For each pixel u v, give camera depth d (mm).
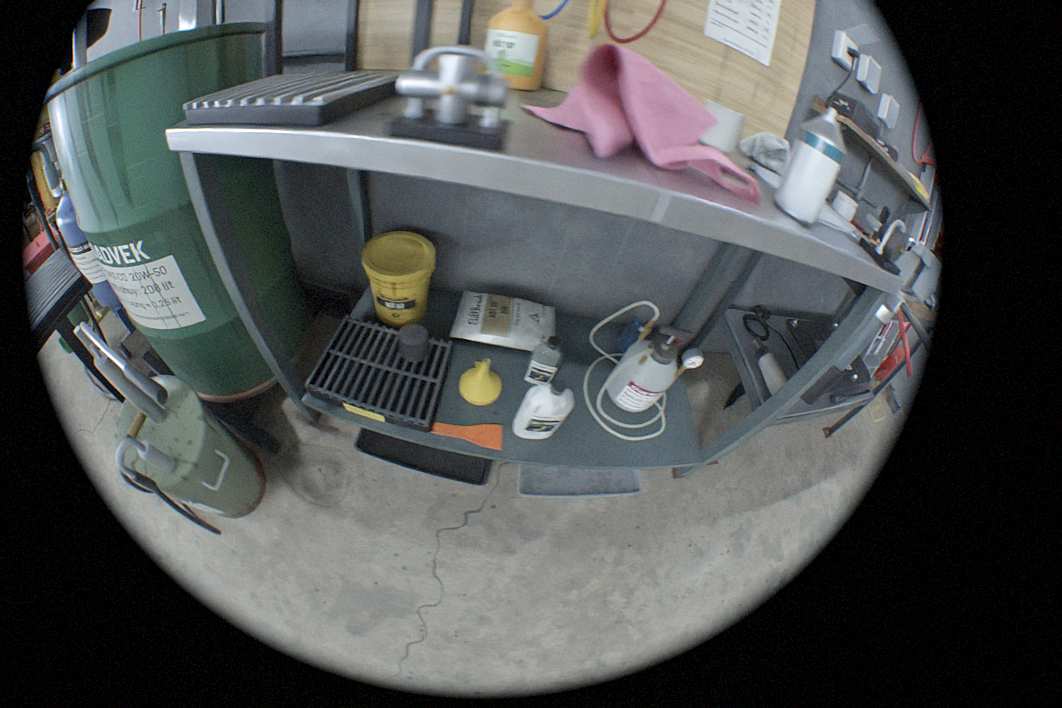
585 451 666
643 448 667
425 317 986
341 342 796
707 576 392
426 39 383
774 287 904
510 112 386
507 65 546
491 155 249
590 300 1065
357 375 774
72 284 272
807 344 731
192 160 308
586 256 969
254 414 661
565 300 1082
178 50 282
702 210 241
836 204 466
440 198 936
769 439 754
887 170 479
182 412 389
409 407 674
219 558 326
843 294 844
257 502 504
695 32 530
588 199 257
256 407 672
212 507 367
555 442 687
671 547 508
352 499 607
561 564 510
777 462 661
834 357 332
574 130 354
